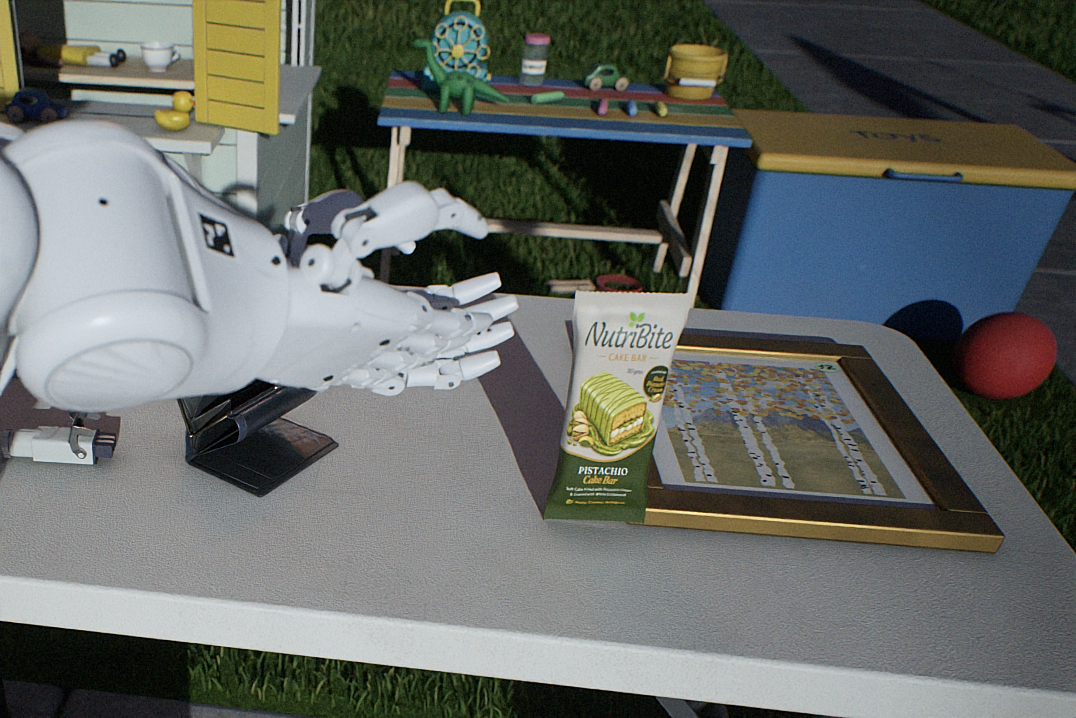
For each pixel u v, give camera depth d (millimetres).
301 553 806
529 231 3016
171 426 956
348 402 999
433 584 778
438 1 6853
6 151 419
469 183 3894
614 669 740
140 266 408
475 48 2860
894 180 2670
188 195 448
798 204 2739
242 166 2340
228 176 2362
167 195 461
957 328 2872
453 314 577
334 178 3929
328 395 1009
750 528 833
